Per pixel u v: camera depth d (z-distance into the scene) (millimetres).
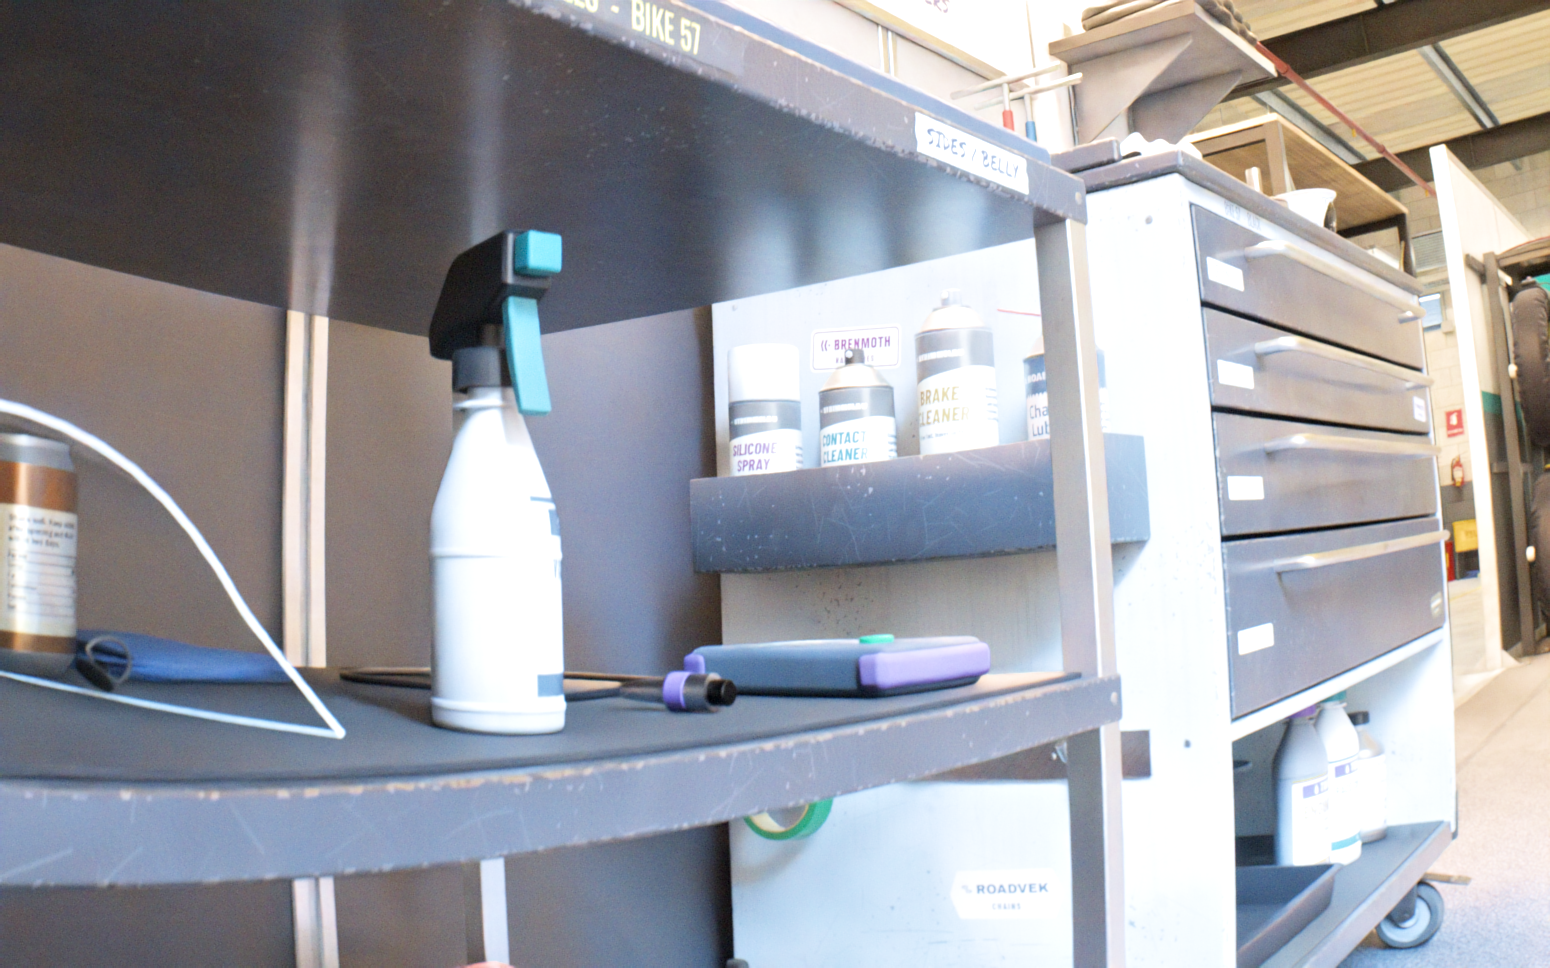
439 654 551
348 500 1097
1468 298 4967
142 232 844
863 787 569
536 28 562
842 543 1153
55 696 515
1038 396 1106
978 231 883
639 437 1385
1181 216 1163
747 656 757
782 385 1285
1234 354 1182
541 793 437
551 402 1307
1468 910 1559
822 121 681
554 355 1327
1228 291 1205
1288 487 1225
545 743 498
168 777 349
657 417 1413
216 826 341
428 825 398
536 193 772
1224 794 980
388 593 1098
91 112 639
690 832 1271
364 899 971
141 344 989
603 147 702
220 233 845
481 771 435
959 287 1274
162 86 609
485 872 997
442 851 398
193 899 858
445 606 554
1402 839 1482
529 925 1085
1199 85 2513
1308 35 9700
